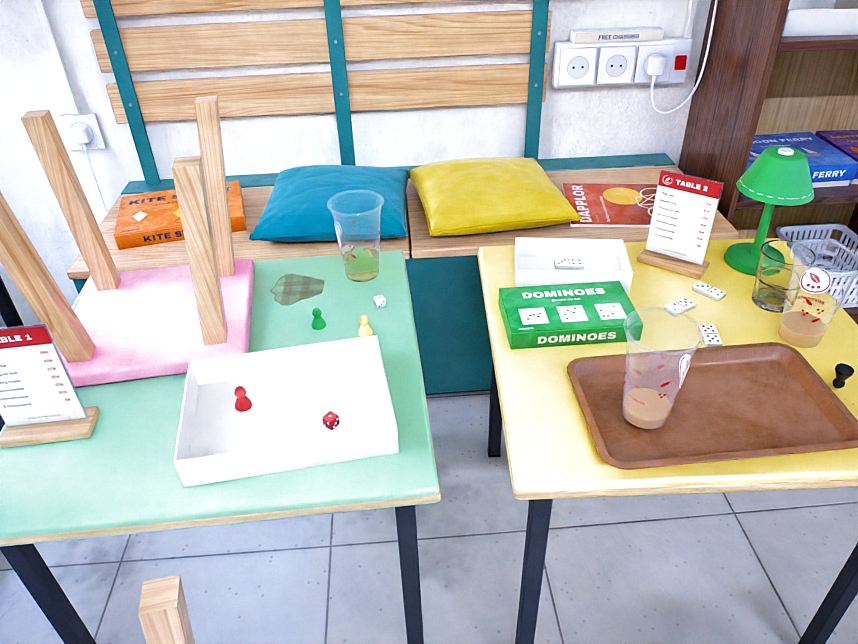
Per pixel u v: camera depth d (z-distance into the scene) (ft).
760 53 4.297
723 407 2.764
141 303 3.357
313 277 3.680
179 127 5.168
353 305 3.450
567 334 3.095
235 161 5.365
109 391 2.947
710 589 3.880
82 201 3.253
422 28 4.800
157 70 4.906
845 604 3.190
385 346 3.165
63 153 3.142
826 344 3.100
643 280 3.580
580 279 3.459
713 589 3.879
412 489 2.470
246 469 2.502
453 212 4.334
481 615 3.786
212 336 3.034
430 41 4.857
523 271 3.458
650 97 5.317
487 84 5.074
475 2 4.803
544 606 3.822
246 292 3.420
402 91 5.056
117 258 4.360
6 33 4.673
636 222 4.556
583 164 5.425
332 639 3.690
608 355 2.959
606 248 3.722
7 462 2.615
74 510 2.418
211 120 3.141
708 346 3.095
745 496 4.419
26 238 2.636
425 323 4.761
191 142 5.245
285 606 3.857
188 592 3.941
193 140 5.237
